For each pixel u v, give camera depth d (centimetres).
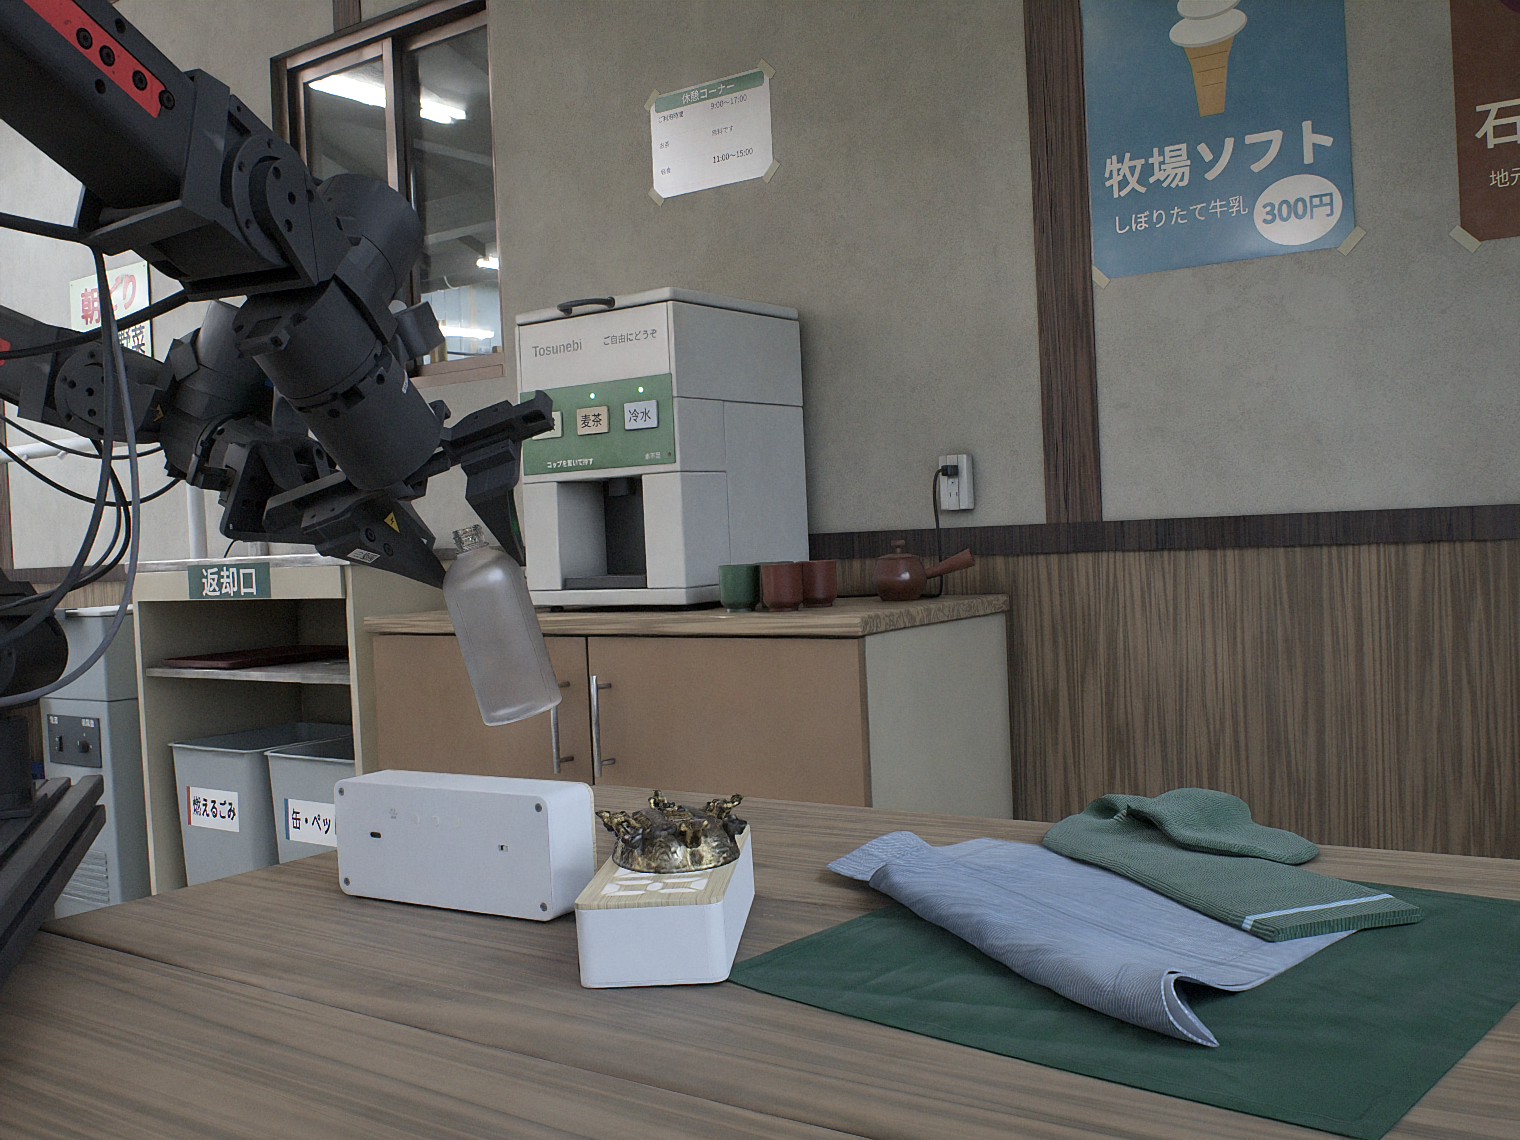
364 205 72.3
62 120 56.2
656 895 67.3
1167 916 72.6
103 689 334.1
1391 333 212.4
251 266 64.8
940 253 255.3
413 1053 59.1
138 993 68.5
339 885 89.5
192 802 326.3
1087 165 238.6
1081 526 242.0
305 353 68.6
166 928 80.5
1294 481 221.9
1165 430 233.3
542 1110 52.6
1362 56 212.5
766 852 93.7
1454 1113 48.2
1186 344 230.6
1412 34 208.3
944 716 232.4
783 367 264.7
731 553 250.6
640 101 293.1
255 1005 66.1
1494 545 205.8
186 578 314.8
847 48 264.1
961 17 250.4
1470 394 206.6
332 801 296.6
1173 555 233.7
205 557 371.1
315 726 358.1
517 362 259.7
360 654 284.9
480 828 80.4
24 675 94.9
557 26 305.2
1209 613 230.7
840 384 268.8
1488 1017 56.7
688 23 285.0
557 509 256.1
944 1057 56.1
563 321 252.7
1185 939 68.5
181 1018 64.6
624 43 294.7
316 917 81.8
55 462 432.3
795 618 216.5
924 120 255.7
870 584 267.3
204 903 86.1
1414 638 212.8
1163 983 56.2
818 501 273.0
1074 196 239.8
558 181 307.2
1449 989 60.3
